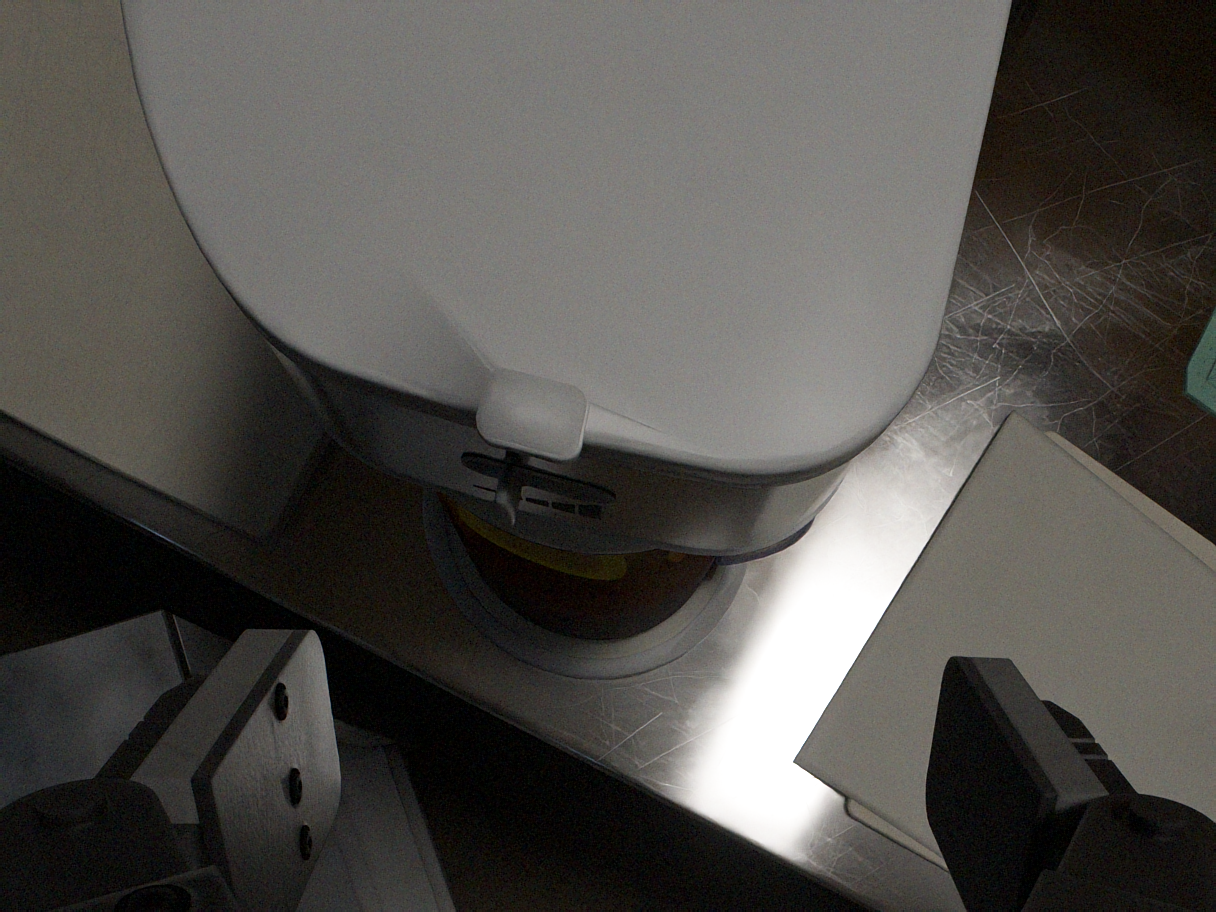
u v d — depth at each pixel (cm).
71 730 54.1
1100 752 11.9
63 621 131.7
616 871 151.6
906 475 65.7
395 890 124.4
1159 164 67.7
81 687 54.0
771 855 65.9
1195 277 69.0
